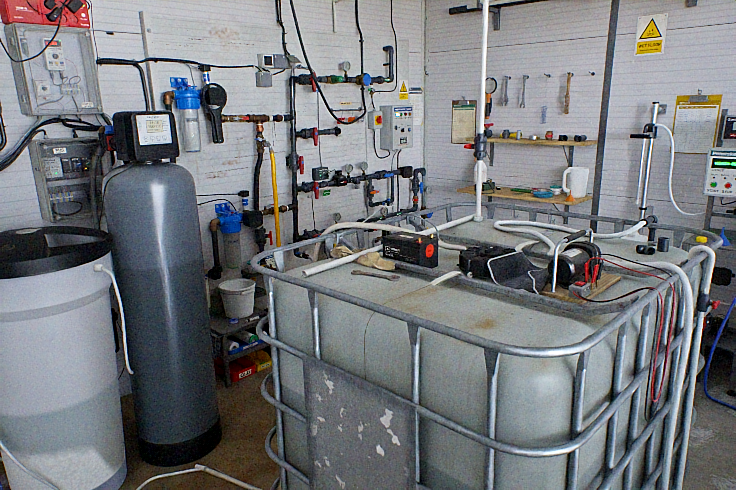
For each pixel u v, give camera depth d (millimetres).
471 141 4095
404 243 1694
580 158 3765
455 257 1838
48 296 1927
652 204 3514
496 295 1484
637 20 3363
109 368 2215
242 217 3293
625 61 3453
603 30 3504
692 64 3217
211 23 3052
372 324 1306
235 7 3189
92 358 2114
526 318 1243
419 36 4382
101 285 2098
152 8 2856
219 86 2995
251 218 3249
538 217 4067
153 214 2198
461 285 1567
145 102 2906
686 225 3407
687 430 1682
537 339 1136
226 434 2714
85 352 2083
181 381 2408
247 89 3281
